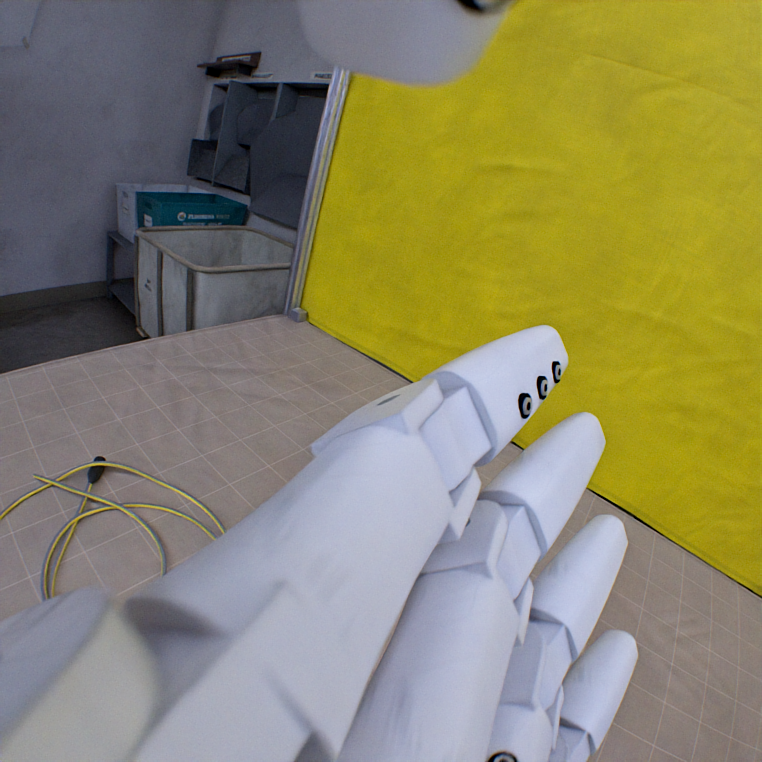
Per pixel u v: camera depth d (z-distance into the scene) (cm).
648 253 36.0
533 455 6.5
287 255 187.7
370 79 49.3
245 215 208.3
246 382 48.0
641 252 36.5
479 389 5.1
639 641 27.9
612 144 35.4
